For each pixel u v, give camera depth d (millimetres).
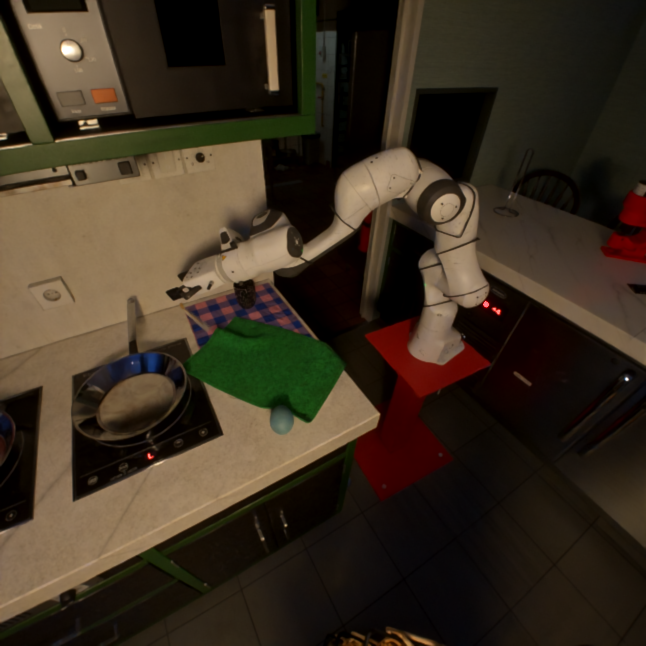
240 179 983
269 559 1326
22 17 410
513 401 1597
